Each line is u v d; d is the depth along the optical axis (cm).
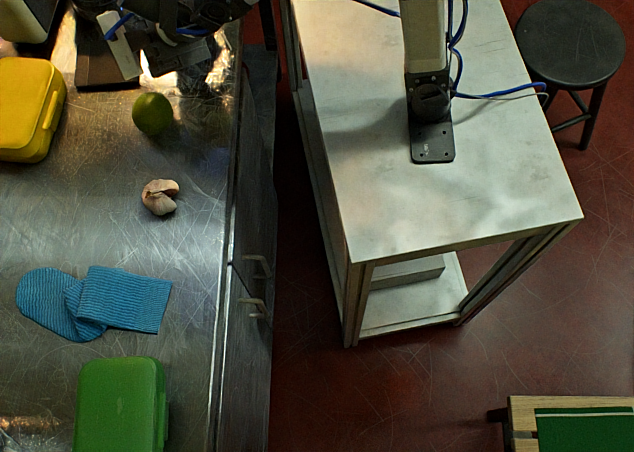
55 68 92.5
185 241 87.2
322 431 160.3
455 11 102.6
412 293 158.1
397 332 159.0
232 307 94.7
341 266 161.3
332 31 101.7
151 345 81.8
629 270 174.3
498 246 178.0
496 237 88.8
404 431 159.8
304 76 201.7
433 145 92.2
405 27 73.8
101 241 87.5
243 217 105.2
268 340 144.8
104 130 94.3
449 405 161.9
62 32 101.5
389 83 97.7
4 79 90.5
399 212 89.3
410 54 78.2
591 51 149.1
